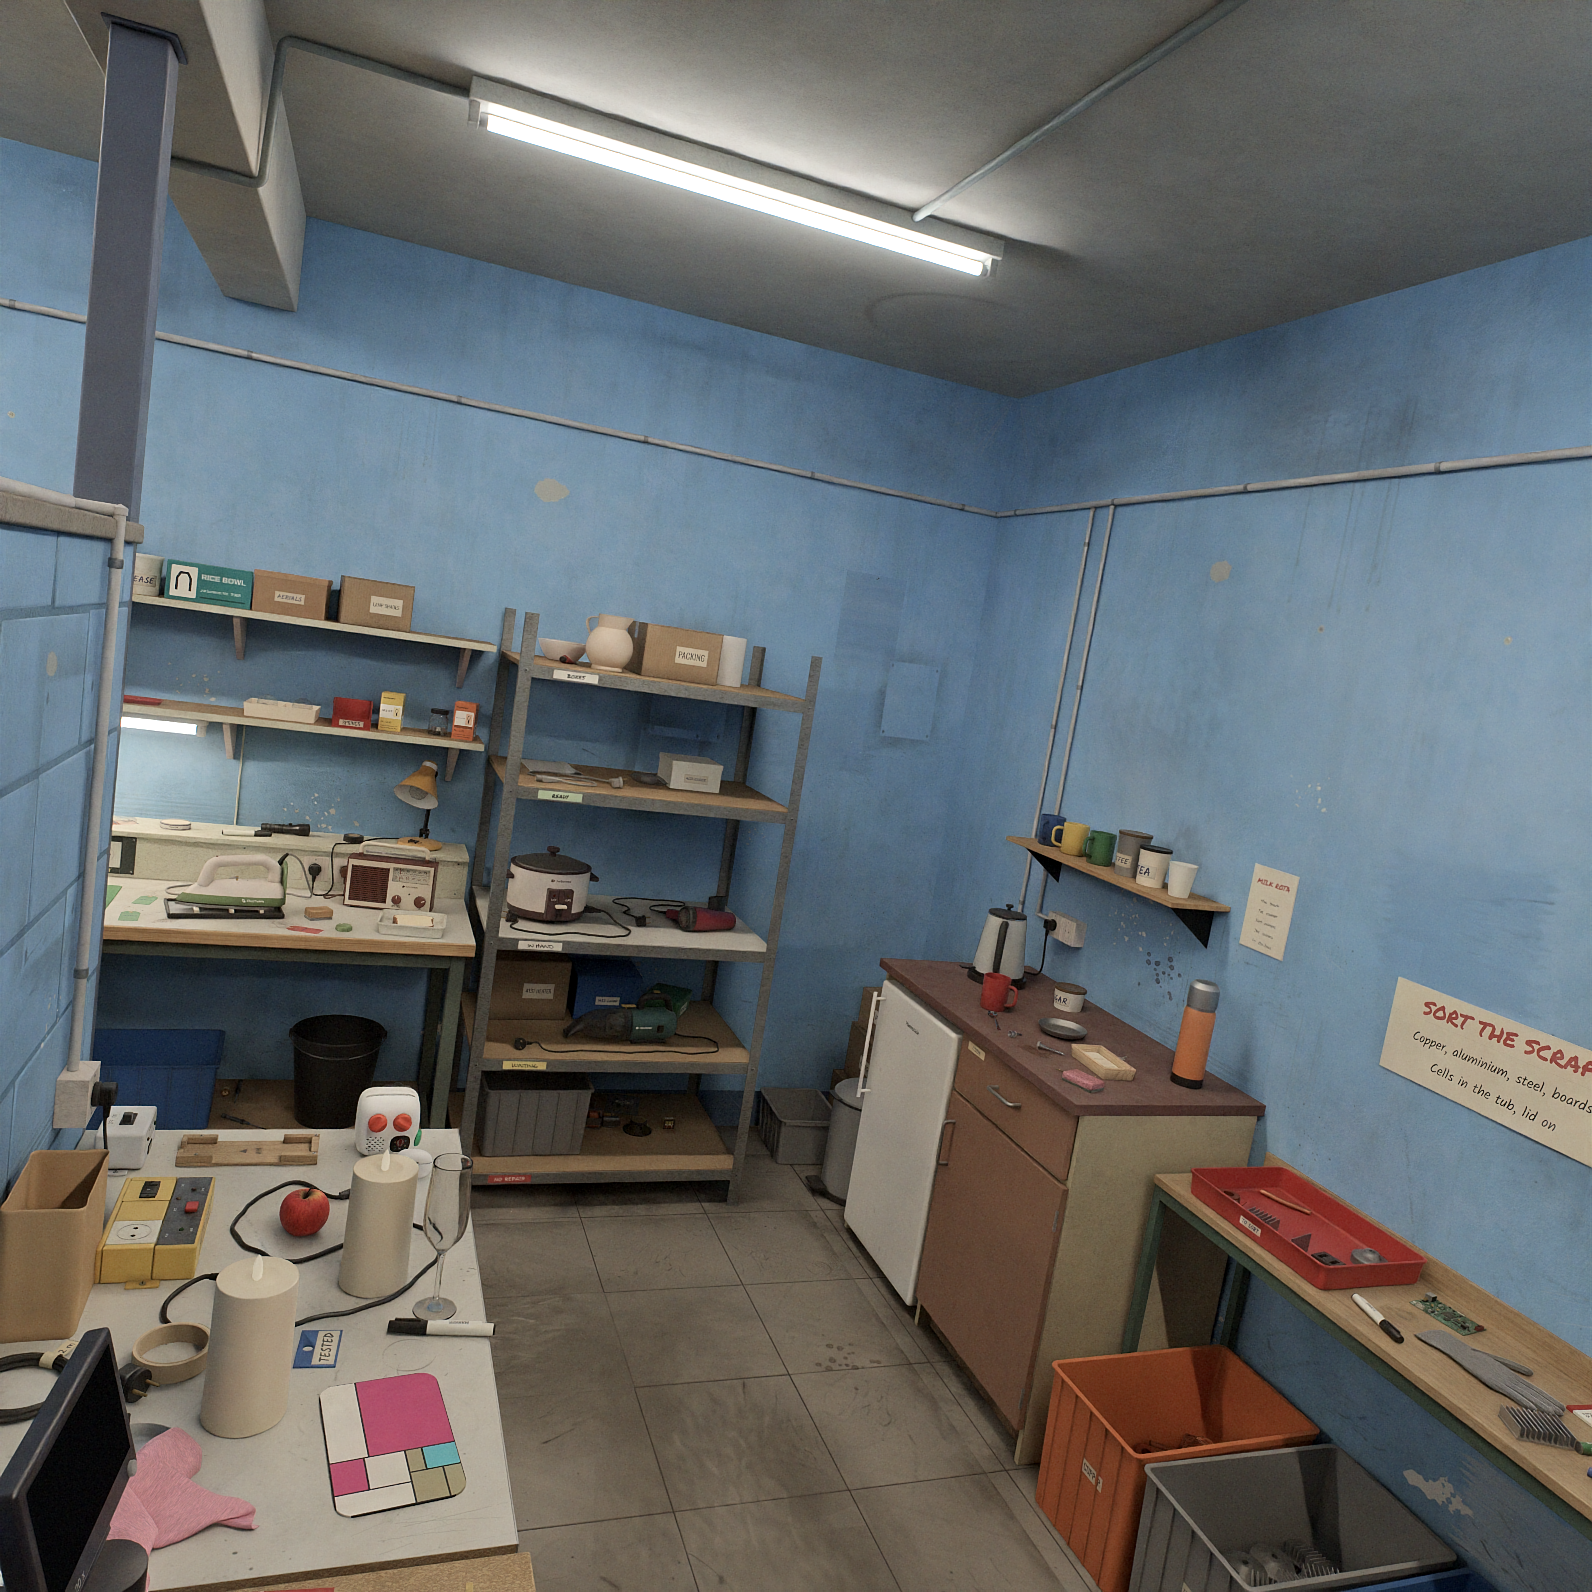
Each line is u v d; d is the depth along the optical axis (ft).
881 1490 8.463
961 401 13.831
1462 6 5.345
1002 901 13.232
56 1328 4.616
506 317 11.981
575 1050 11.668
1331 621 9.114
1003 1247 9.333
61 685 4.830
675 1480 8.242
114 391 5.792
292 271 10.486
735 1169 12.274
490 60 7.390
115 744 6.009
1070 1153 8.715
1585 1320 6.768
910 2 6.009
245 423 11.339
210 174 7.422
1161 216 8.165
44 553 4.380
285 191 9.266
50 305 10.653
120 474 5.858
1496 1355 6.891
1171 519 11.102
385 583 11.296
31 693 4.405
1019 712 13.313
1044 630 12.998
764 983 12.036
